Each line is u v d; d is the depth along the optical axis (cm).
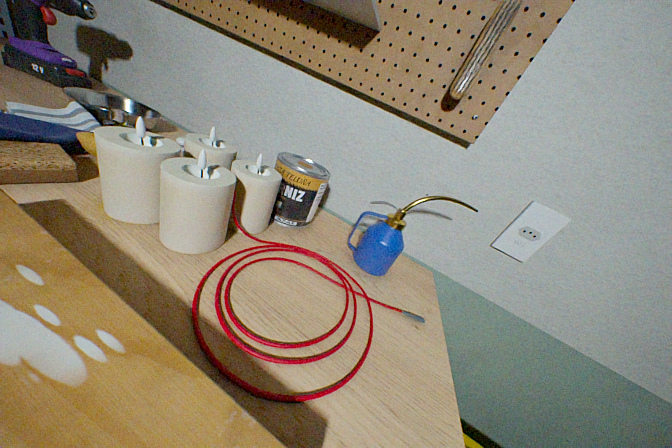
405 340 27.9
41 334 12.0
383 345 25.8
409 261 48.9
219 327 19.7
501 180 40.6
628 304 40.4
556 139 36.0
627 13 29.3
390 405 20.2
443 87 37.1
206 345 17.7
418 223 48.8
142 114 52.2
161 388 12.2
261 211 31.7
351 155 48.8
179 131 57.9
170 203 21.7
